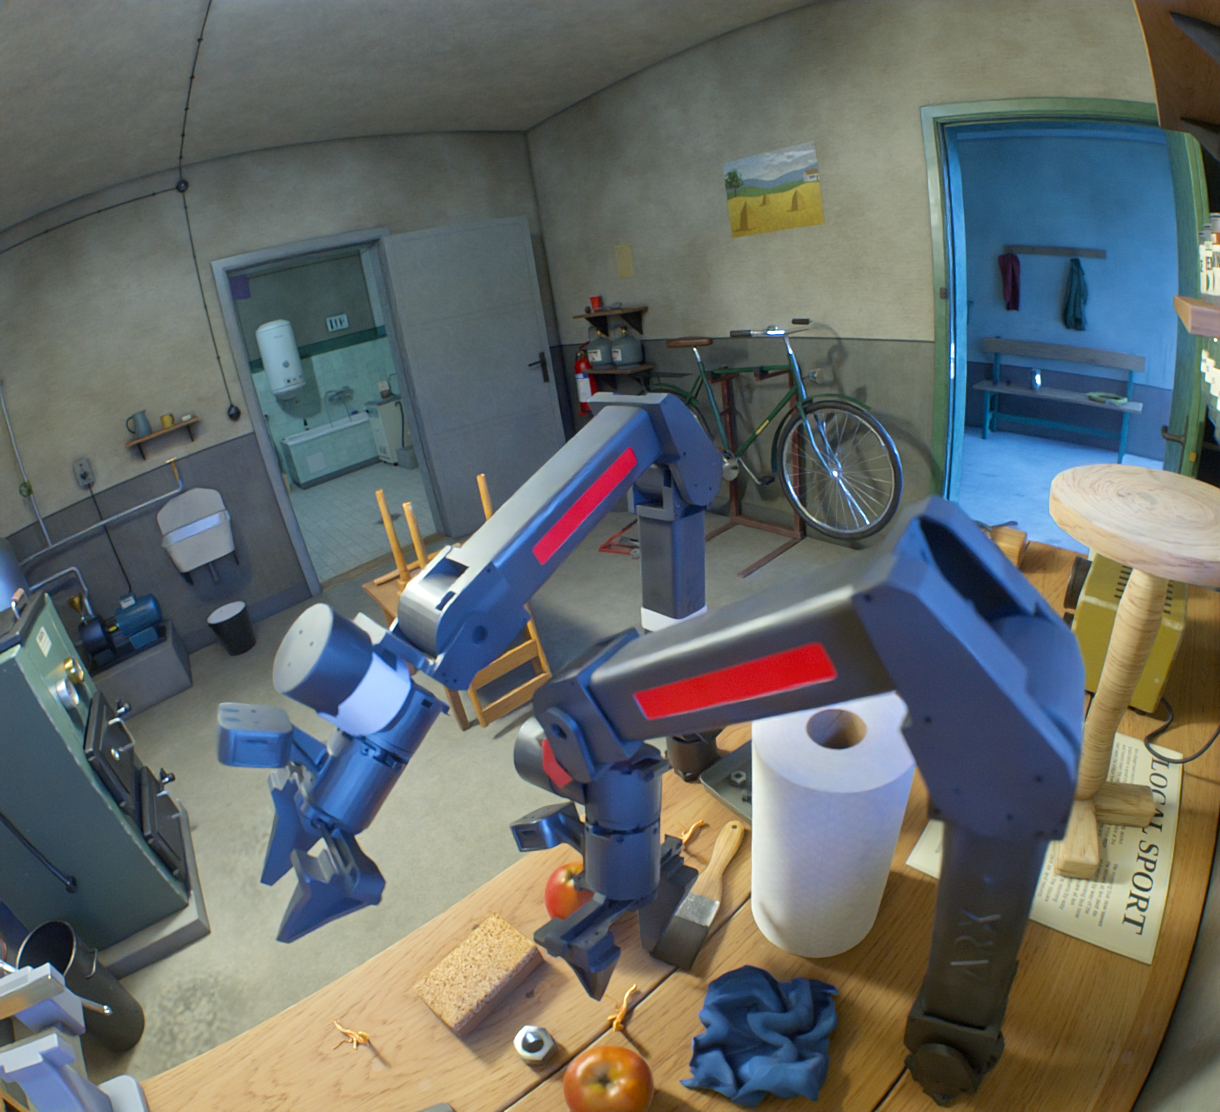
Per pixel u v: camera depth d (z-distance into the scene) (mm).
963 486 3617
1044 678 182
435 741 2137
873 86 1886
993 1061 285
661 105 2690
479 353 3660
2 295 1788
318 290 6323
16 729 983
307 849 395
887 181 2074
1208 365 491
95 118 1306
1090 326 3666
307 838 396
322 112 2325
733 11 1957
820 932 431
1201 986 256
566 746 363
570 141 3284
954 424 2385
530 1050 410
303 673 314
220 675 2778
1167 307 3084
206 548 2718
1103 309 3520
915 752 196
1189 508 346
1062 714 169
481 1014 433
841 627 214
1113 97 1200
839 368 2675
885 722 398
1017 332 4180
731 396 3265
